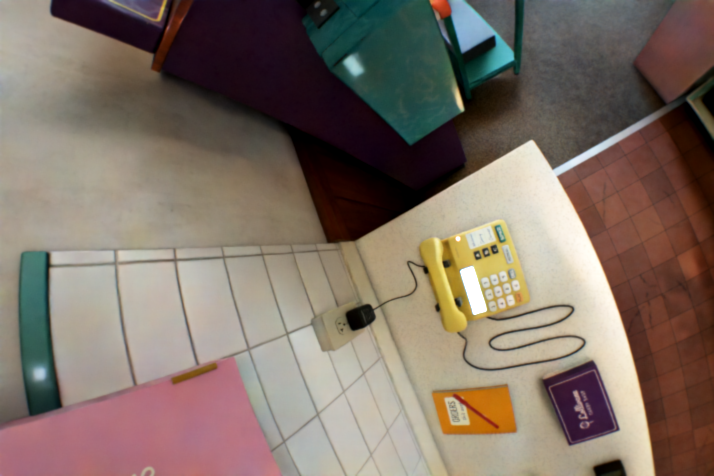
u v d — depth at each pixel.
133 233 0.248
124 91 0.290
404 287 0.595
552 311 0.400
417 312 0.573
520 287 0.421
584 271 0.367
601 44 0.803
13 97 0.136
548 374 0.390
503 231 0.444
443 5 0.270
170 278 0.263
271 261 0.422
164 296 0.247
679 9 0.341
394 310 0.609
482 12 1.175
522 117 1.112
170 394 0.152
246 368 0.291
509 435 0.421
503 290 0.432
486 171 0.483
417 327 0.572
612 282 0.858
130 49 0.317
